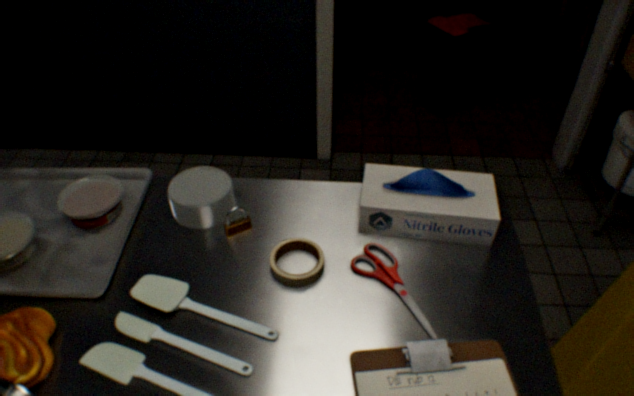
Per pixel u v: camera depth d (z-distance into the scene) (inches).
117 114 96.20
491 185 35.40
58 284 32.52
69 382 27.48
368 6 159.08
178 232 36.15
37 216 37.40
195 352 28.50
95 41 85.78
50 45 86.75
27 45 86.95
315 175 95.71
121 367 27.79
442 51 99.88
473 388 26.82
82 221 35.43
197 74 88.92
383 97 117.00
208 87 90.58
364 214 34.63
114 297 31.88
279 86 89.30
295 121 94.16
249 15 80.77
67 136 100.73
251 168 97.56
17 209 38.01
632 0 71.85
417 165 97.62
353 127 107.84
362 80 123.18
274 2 79.00
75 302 31.61
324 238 35.51
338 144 103.23
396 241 35.21
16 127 100.05
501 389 26.73
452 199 34.34
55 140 101.67
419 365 27.60
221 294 31.95
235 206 38.15
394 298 31.55
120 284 32.66
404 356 28.23
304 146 97.97
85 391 27.09
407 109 112.94
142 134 99.09
